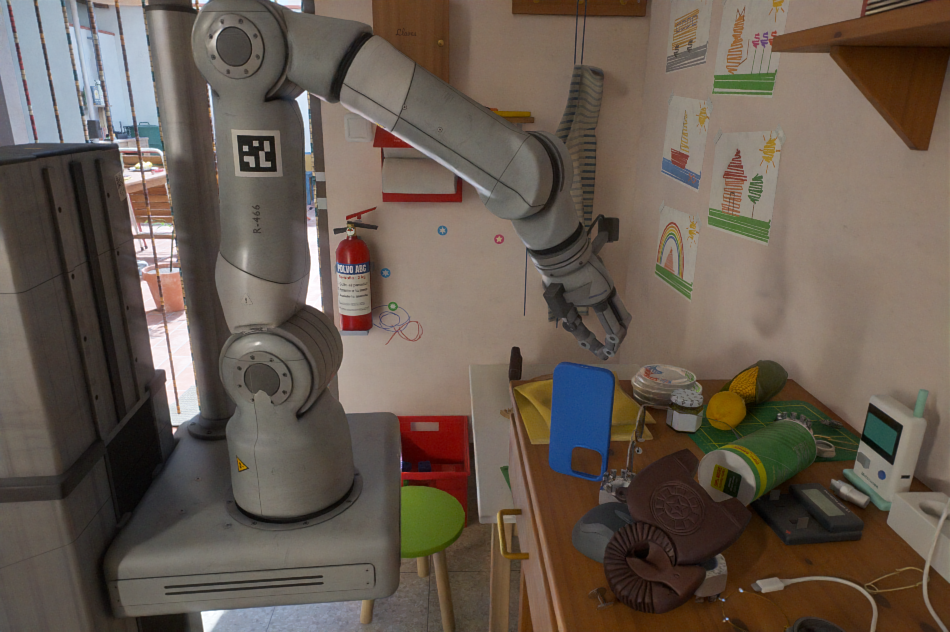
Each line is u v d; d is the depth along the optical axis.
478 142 0.540
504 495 1.310
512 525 1.301
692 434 0.904
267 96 0.545
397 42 1.828
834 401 0.988
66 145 0.629
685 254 1.612
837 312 0.980
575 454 0.853
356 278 1.994
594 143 2.006
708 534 0.584
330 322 0.677
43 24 2.283
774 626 0.572
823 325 1.017
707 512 0.597
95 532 0.597
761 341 1.220
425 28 1.819
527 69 1.929
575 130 1.905
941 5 0.554
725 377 1.380
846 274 0.958
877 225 0.888
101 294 0.623
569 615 0.582
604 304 0.631
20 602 0.572
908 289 0.828
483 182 0.557
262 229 0.578
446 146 0.546
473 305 2.162
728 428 0.899
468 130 0.539
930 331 0.790
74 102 2.471
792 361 1.109
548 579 0.651
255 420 0.624
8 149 0.566
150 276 3.838
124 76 8.109
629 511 0.630
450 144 0.544
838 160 0.977
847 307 0.955
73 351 0.574
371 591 0.643
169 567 0.607
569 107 1.923
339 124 1.957
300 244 0.608
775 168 1.165
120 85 8.112
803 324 1.074
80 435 0.583
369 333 2.178
